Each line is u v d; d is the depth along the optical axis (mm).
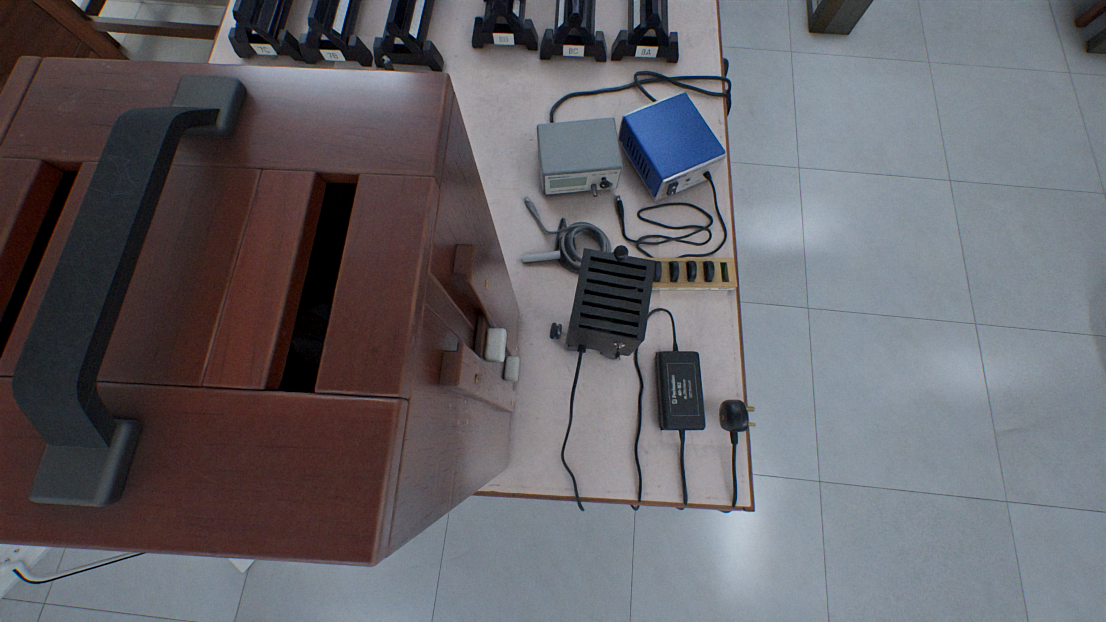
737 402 539
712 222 641
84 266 149
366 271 177
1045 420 1415
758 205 1641
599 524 1333
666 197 660
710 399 574
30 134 197
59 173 201
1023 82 1797
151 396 163
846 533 1323
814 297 1537
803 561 1303
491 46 744
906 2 1922
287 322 177
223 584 1292
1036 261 1572
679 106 632
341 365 166
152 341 169
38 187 193
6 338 202
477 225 288
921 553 1307
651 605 1272
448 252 219
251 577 1297
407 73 206
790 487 1361
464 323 265
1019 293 1538
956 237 1600
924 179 1670
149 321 172
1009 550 1308
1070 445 1393
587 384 581
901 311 1521
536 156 681
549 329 602
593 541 1320
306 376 444
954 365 1467
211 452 158
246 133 196
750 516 1338
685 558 1306
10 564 673
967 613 1263
